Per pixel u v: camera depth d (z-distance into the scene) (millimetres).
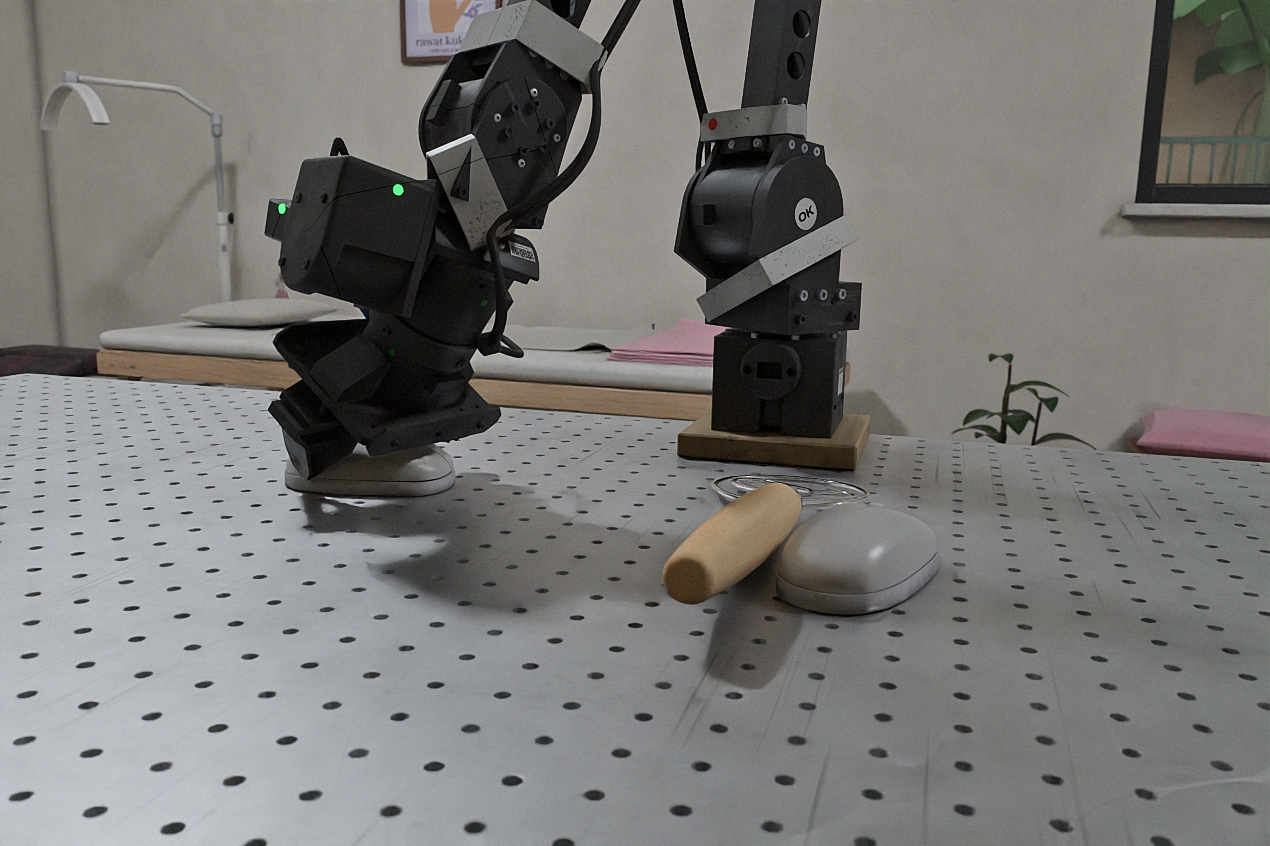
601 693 359
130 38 3451
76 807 284
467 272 549
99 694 351
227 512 569
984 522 576
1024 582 480
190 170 3465
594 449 743
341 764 309
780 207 668
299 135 3313
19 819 278
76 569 473
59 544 509
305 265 509
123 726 329
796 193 674
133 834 272
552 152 564
